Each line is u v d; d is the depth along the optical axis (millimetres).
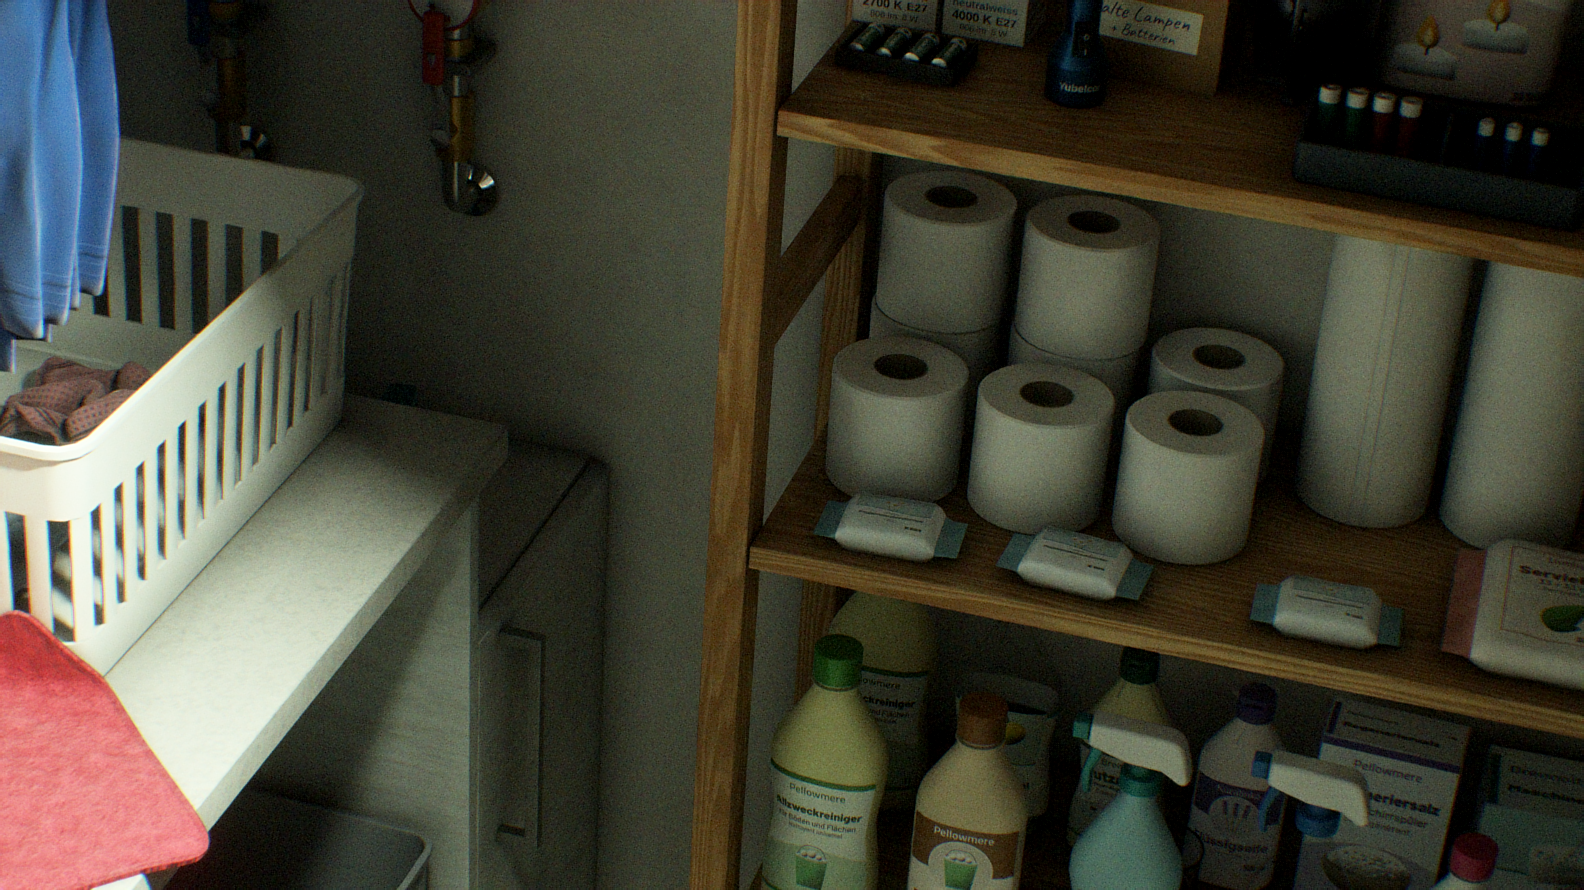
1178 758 2214
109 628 1884
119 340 2276
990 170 1982
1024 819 2284
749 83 2004
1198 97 2080
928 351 2271
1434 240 1908
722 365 2113
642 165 2469
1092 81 2036
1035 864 2471
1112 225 2286
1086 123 2022
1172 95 2080
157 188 2209
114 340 2277
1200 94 2085
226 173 2185
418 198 2550
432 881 2442
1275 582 2177
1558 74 2173
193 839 1749
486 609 2384
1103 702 2421
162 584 1955
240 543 2063
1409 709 2487
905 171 2398
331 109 2535
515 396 2615
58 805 1765
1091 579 2128
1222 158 1980
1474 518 2232
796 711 2304
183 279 2235
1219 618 2127
